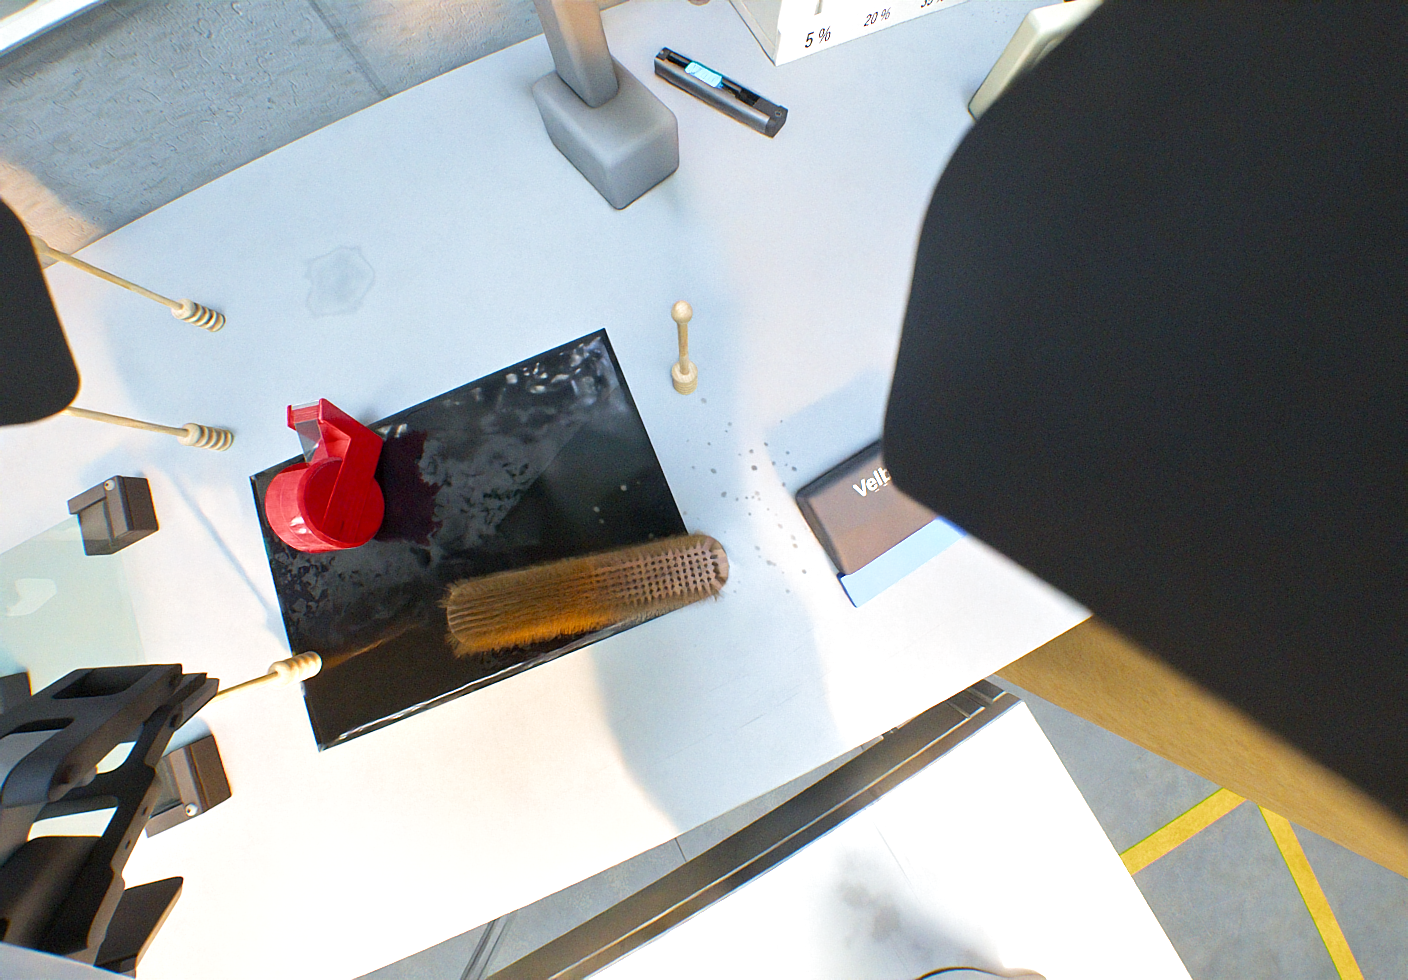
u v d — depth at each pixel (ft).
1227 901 3.300
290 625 0.924
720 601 0.850
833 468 0.956
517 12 1.098
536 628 0.859
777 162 1.076
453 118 1.117
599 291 1.029
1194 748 1.591
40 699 0.310
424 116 1.120
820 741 0.873
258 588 0.938
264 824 0.862
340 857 0.851
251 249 1.070
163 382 1.019
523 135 1.103
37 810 0.272
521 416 0.986
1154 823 3.416
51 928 0.266
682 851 3.472
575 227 1.057
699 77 1.065
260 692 0.903
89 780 0.294
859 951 0.825
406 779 0.873
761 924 0.836
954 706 1.003
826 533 0.844
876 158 1.074
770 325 1.009
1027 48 0.890
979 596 0.909
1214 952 3.241
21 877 0.248
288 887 0.842
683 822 0.854
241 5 0.847
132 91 0.880
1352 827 1.145
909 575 0.919
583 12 0.758
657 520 0.945
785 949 0.828
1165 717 1.662
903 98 1.102
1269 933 3.247
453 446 0.978
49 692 0.319
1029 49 0.889
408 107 1.127
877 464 0.844
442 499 0.960
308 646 0.916
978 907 0.832
